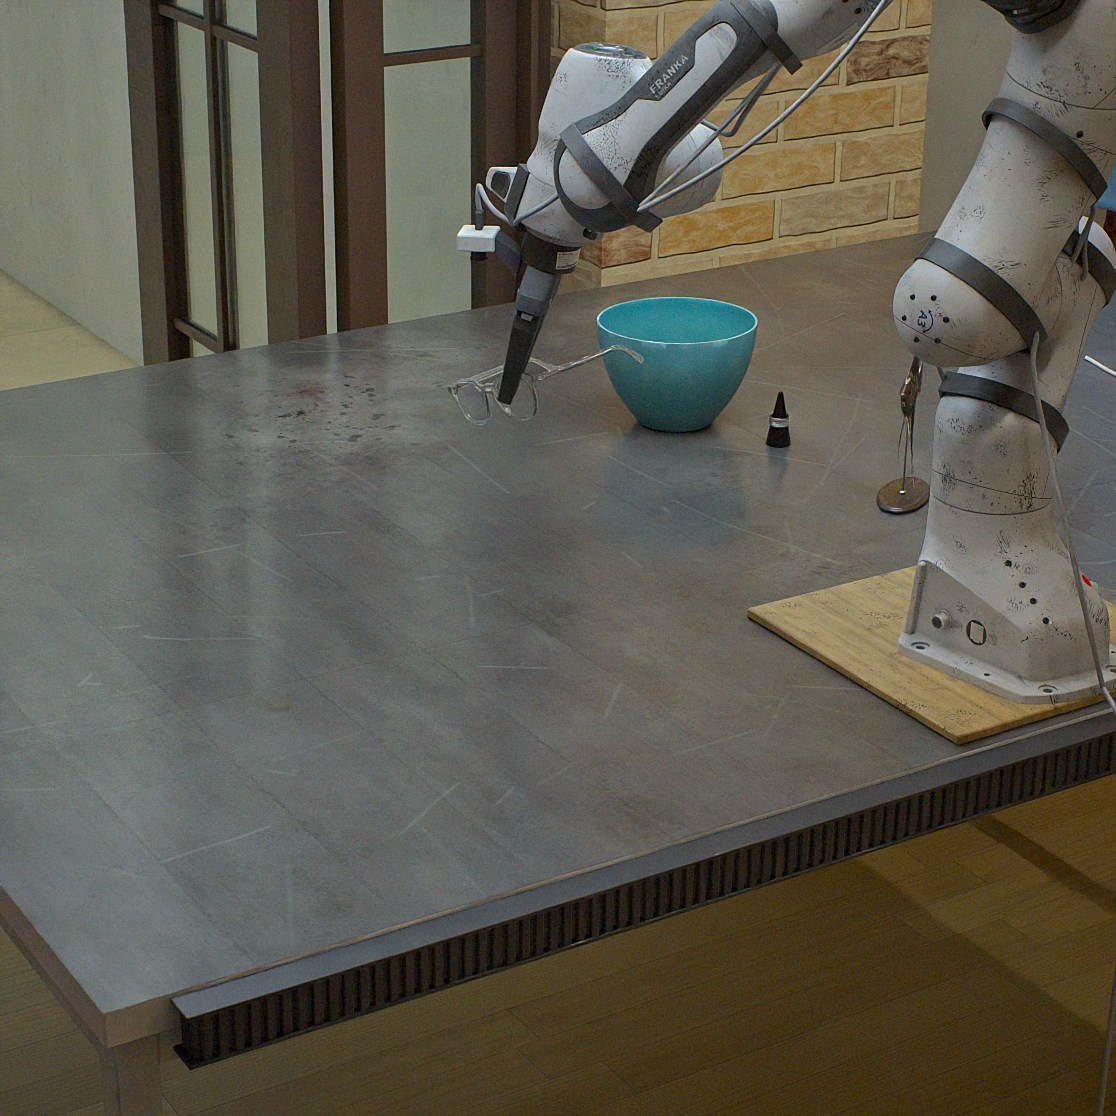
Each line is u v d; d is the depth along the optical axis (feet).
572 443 9.179
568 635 7.628
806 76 11.625
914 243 11.704
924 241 11.738
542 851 6.407
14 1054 10.505
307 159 11.118
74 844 6.418
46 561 8.122
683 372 9.039
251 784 6.727
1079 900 11.744
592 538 8.341
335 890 6.218
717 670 7.408
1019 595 7.204
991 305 6.835
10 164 20.481
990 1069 10.466
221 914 6.107
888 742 6.986
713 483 8.817
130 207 18.411
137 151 12.623
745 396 9.677
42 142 19.732
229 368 9.937
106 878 6.261
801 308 10.741
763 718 7.118
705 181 7.314
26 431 9.250
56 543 8.263
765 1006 10.897
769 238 11.838
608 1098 10.258
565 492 8.725
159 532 8.358
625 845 6.439
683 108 6.915
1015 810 12.552
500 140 11.420
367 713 7.126
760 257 11.849
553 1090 10.307
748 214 11.722
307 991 5.879
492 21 11.183
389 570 8.078
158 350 12.921
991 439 7.168
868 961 11.240
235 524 8.428
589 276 11.480
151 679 7.318
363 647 7.535
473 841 6.452
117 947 5.963
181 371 9.899
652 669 7.411
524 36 11.214
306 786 6.719
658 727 7.061
